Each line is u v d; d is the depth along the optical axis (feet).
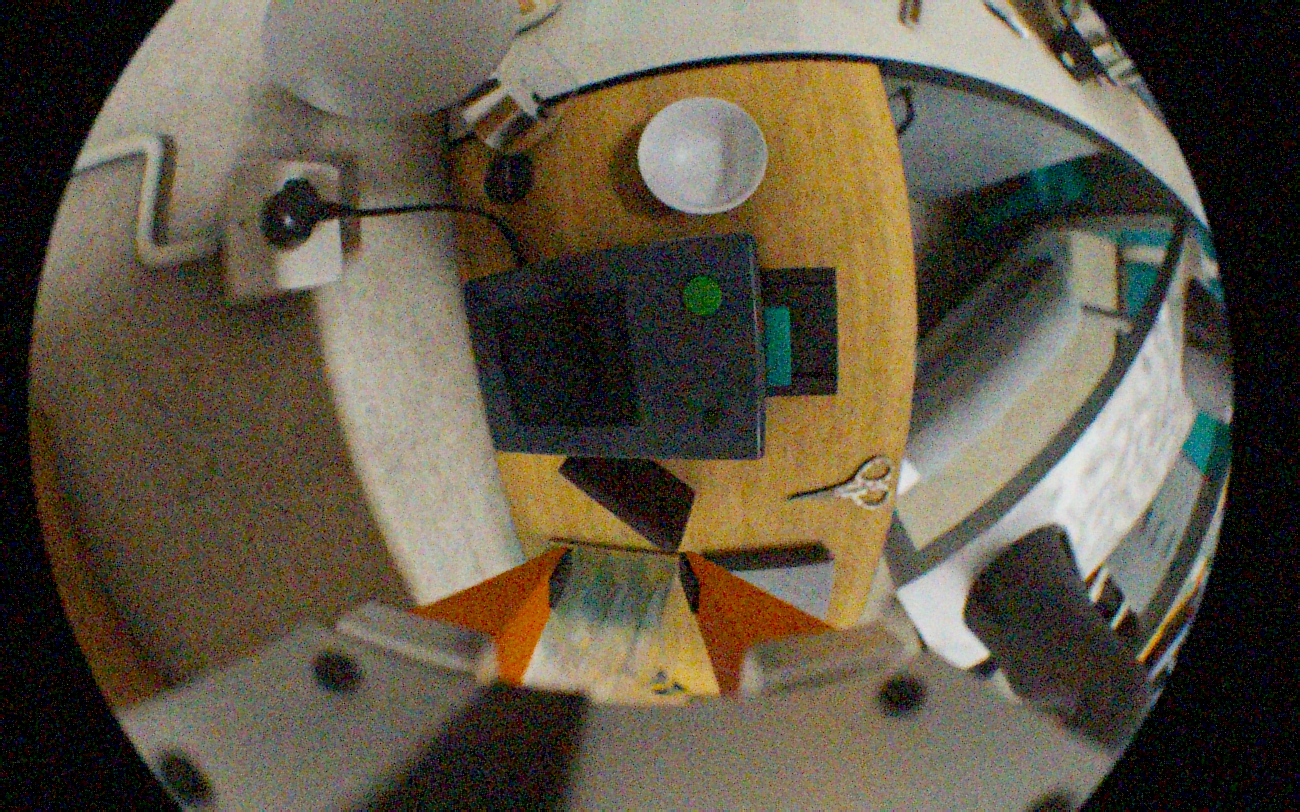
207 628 0.280
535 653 1.449
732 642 0.196
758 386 0.553
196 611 0.269
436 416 1.056
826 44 0.573
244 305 0.464
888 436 0.862
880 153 0.647
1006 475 3.023
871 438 0.880
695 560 0.372
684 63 0.717
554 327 0.625
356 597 0.699
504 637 0.186
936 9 0.362
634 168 0.857
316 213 0.453
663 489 1.009
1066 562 0.708
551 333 0.630
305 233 0.452
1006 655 0.756
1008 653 0.747
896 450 0.863
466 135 0.957
